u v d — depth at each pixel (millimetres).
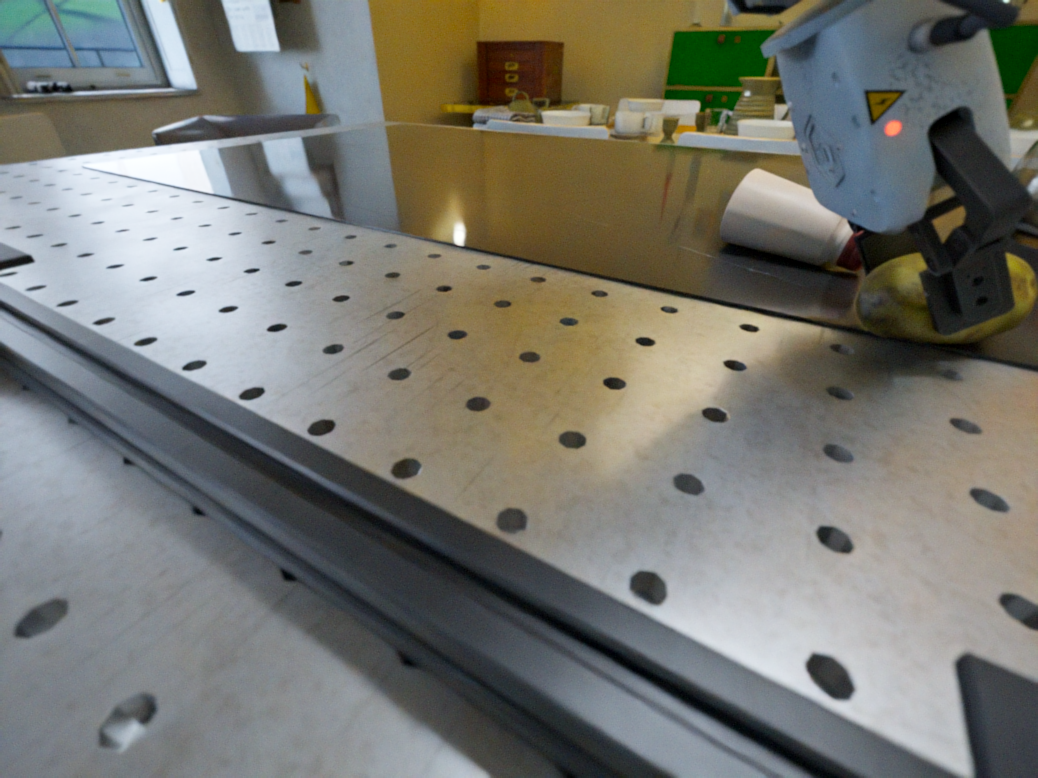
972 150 185
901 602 144
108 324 293
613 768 94
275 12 2484
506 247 411
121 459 194
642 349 272
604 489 182
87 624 137
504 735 115
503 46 2782
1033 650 133
